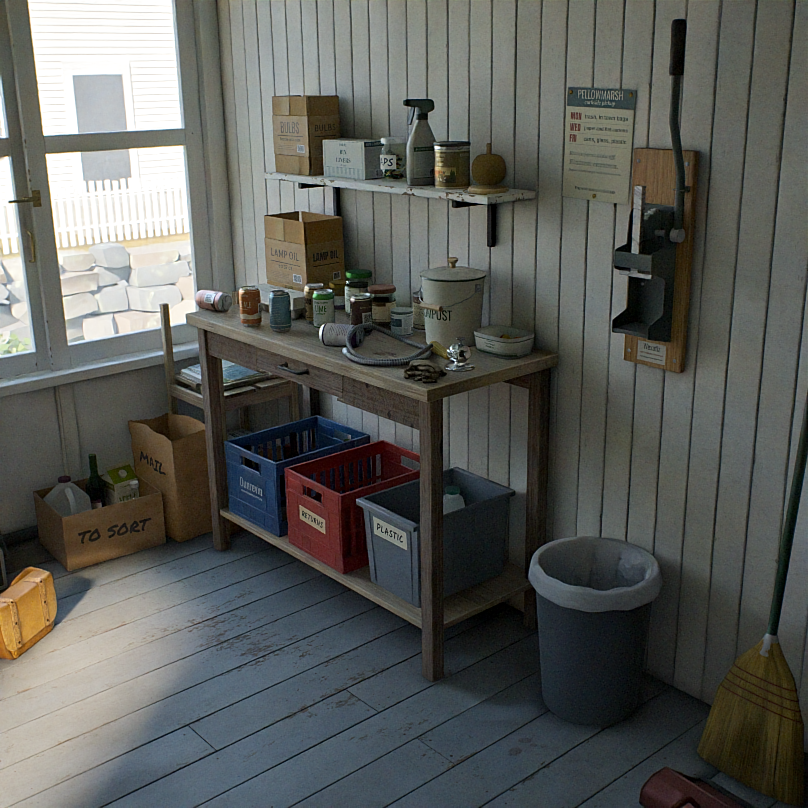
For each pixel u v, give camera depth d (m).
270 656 3.027
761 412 2.458
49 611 3.163
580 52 2.636
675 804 2.192
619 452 2.815
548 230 2.841
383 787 2.467
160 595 3.392
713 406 2.556
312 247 3.407
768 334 2.402
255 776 2.516
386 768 2.534
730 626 2.655
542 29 2.712
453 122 3.030
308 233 3.383
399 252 3.336
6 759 2.590
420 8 3.034
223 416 3.734
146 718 2.745
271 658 3.016
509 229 2.949
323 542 3.214
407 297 3.352
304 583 3.455
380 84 3.236
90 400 3.865
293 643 3.099
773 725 2.398
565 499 3.005
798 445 2.301
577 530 2.994
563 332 2.876
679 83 2.343
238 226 4.032
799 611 2.493
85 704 2.810
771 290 2.373
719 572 2.646
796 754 2.373
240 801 2.428
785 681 2.370
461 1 2.907
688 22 2.389
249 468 3.478
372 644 3.082
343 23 3.308
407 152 2.984
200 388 3.847
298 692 2.850
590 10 2.586
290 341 3.077
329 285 3.415
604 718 2.672
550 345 2.924
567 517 3.014
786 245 2.322
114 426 3.954
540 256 2.882
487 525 3.049
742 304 2.436
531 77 2.774
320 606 3.305
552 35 2.692
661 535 2.764
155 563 3.613
